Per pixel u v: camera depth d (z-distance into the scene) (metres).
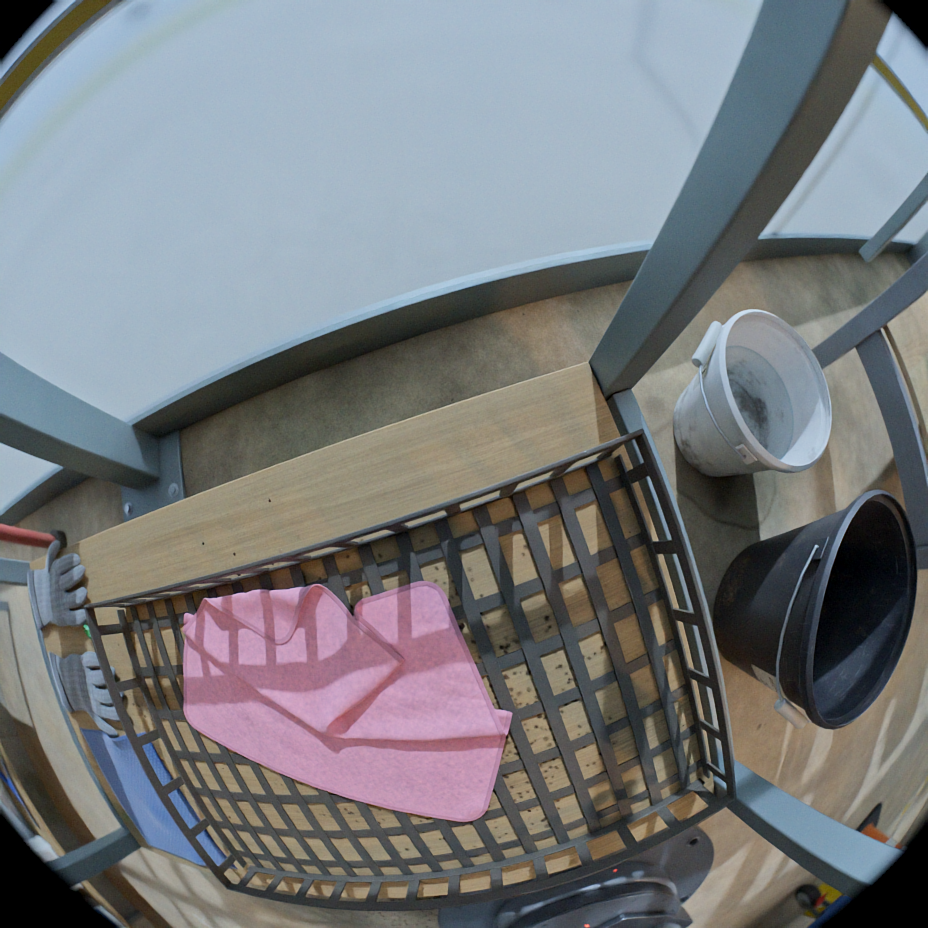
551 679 0.314
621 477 0.361
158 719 0.280
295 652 0.315
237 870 0.215
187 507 0.356
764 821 0.154
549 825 0.265
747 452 0.385
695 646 0.320
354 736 0.288
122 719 0.224
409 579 0.337
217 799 0.258
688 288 0.209
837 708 0.245
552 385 0.386
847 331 0.452
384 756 0.288
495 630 0.328
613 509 0.350
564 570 0.339
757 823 0.164
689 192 0.167
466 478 0.363
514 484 0.301
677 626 0.310
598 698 0.307
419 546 0.348
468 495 0.290
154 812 0.226
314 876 0.225
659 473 0.292
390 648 0.312
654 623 0.325
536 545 0.343
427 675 0.313
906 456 0.366
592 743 0.294
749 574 0.436
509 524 0.351
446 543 0.345
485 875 0.242
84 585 0.324
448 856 0.251
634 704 0.300
